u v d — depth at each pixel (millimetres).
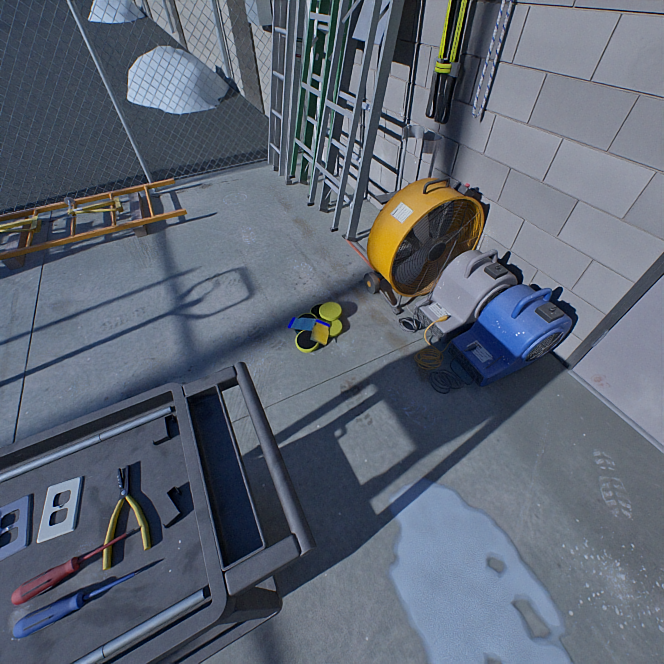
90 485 727
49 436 754
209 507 647
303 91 2752
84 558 621
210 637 1015
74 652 550
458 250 2217
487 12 1555
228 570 581
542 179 1600
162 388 832
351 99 2219
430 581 1220
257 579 572
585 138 1380
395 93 2310
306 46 2539
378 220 1910
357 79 2647
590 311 1617
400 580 1227
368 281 2232
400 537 1318
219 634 1019
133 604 590
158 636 524
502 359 1691
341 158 3369
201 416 820
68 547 650
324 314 2071
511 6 1454
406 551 1285
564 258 1641
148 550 644
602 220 1430
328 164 2693
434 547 1290
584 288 1604
